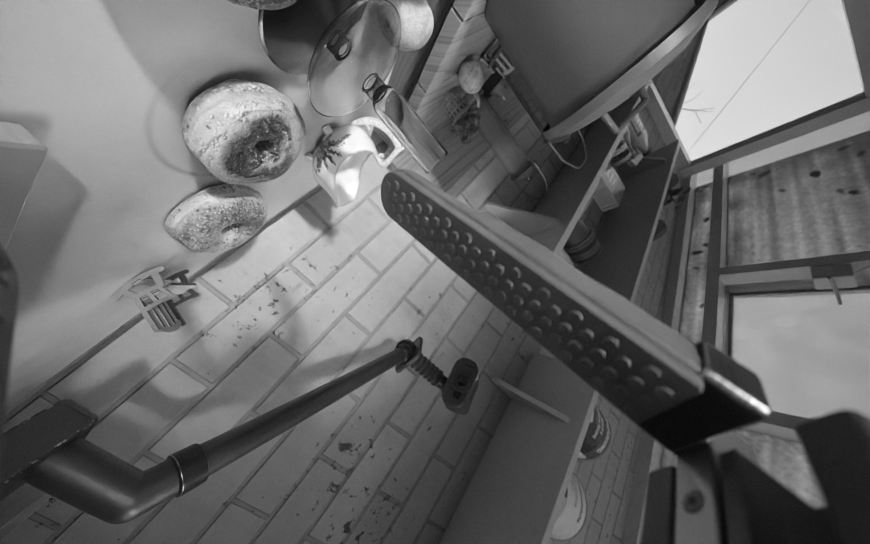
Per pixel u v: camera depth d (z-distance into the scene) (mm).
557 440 517
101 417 327
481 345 659
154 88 134
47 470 129
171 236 240
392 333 547
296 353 454
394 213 88
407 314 570
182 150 177
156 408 355
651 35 236
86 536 302
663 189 940
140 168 163
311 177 384
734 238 1258
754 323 1043
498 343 687
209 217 218
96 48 105
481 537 479
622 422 923
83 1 92
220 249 263
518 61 313
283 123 186
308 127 276
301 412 251
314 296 482
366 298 531
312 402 265
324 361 474
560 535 508
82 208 152
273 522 400
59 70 101
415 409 547
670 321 1163
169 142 165
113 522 139
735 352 1031
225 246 266
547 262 60
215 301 408
